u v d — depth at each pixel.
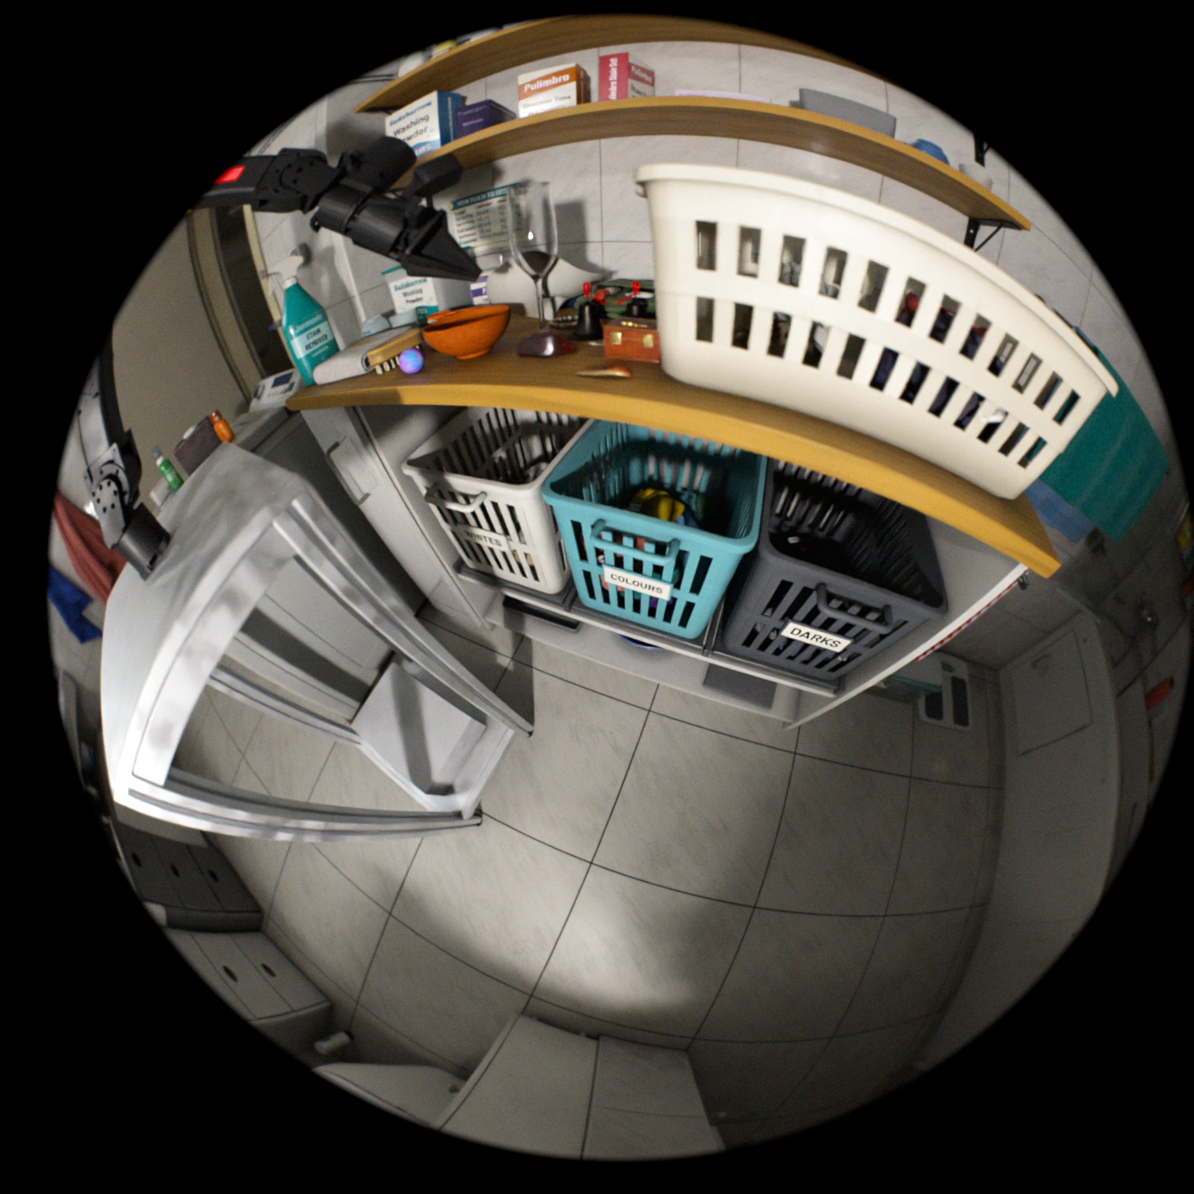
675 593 0.577
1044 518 0.412
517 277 0.350
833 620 0.548
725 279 0.194
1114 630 0.402
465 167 0.328
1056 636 0.625
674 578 0.673
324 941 0.452
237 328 0.671
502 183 0.383
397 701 0.716
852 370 0.366
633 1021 0.442
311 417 0.463
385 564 0.939
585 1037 0.391
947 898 0.507
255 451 0.443
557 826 0.777
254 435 0.427
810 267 0.161
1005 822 0.577
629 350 0.327
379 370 0.385
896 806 0.736
